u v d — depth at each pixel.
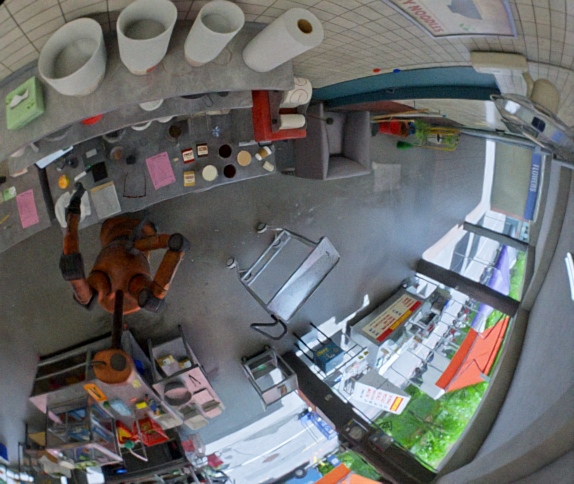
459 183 6.272
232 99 0.826
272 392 2.625
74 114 0.322
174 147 1.170
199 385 1.882
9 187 0.536
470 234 9.359
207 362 2.759
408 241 4.894
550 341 1.340
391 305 4.780
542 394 0.885
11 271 1.031
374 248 4.102
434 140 4.036
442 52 0.569
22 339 1.141
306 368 3.293
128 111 0.614
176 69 0.433
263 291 2.931
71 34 0.156
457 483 0.831
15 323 1.078
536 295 2.932
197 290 2.393
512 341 2.709
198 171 1.305
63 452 1.177
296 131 1.125
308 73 1.066
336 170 2.060
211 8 0.279
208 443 3.350
